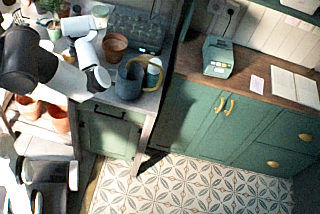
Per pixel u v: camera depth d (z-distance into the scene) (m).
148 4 1.516
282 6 1.112
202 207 1.900
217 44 1.348
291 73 1.518
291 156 1.774
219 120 1.601
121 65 1.177
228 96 1.423
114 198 1.822
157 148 2.002
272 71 1.490
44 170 1.643
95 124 1.520
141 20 1.511
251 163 1.939
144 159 2.033
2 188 1.539
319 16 1.149
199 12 1.499
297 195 1.990
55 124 1.695
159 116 1.677
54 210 1.538
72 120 1.463
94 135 1.624
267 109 1.458
